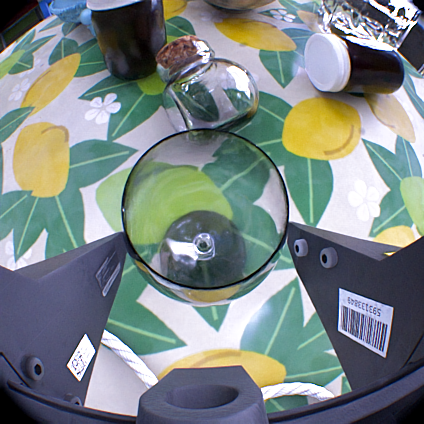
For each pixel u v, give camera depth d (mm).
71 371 53
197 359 187
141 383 176
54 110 243
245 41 288
